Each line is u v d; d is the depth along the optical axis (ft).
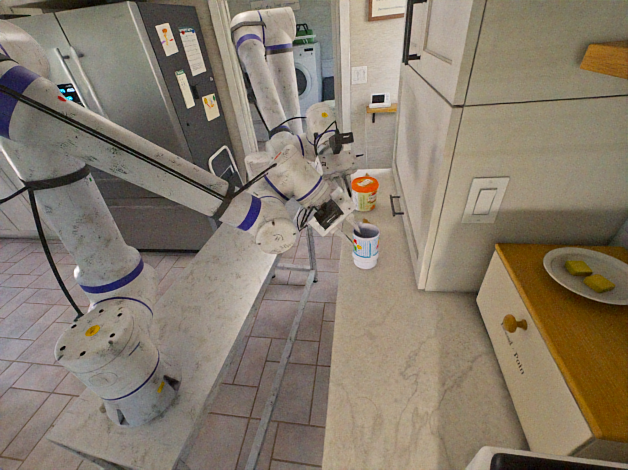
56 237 9.843
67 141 1.480
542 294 1.726
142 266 2.655
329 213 2.375
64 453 4.555
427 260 2.463
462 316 2.422
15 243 9.985
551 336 1.508
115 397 2.259
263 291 3.732
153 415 2.462
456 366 2.090
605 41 1.435
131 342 2.191
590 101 1.597
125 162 1.616
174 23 5.911
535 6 1.395
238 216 2.024
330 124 2.889
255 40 3.671
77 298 7.418
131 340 2.192
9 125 1.346
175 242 8.021
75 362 1.954
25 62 1.634
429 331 2.340
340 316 2.547
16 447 4.697
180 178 1.697
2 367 5.961
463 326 2.345
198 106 6.813
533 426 1.612
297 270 6.906
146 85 5.494
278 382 4.673
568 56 1.492
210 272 3.951
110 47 5.174
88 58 5.345
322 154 3.249
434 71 2.141
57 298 7.495
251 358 5.558
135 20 4.887
